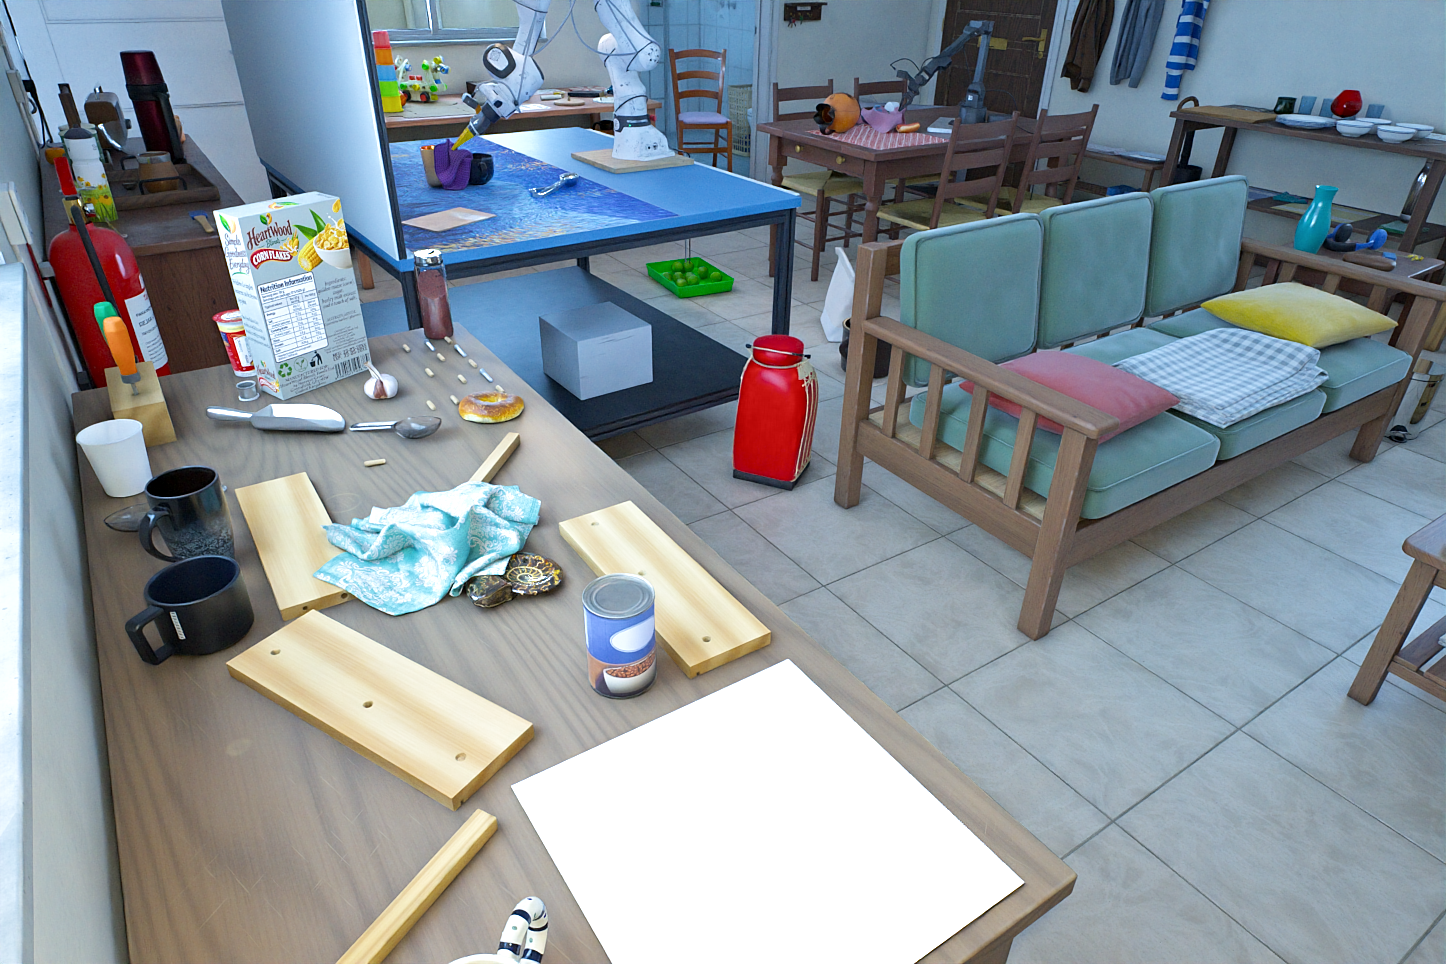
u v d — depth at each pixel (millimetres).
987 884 777
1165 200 2862
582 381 2786
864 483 2872
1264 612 2343
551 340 2869
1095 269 2733
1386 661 1986
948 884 776
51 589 930
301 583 1097
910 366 2438
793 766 885
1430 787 1852
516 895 762
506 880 774
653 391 2885
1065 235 2610
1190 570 2498
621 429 2736
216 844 798
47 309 1756
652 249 5076
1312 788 1843
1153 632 2263
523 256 2306
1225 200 3003
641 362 2890
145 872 773
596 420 2698
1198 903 1612
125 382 1400
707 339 3283
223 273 2181
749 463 2817
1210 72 5002
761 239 5304
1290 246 3336
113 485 1276
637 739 911
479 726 902
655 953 717
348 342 1644
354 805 838
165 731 911
